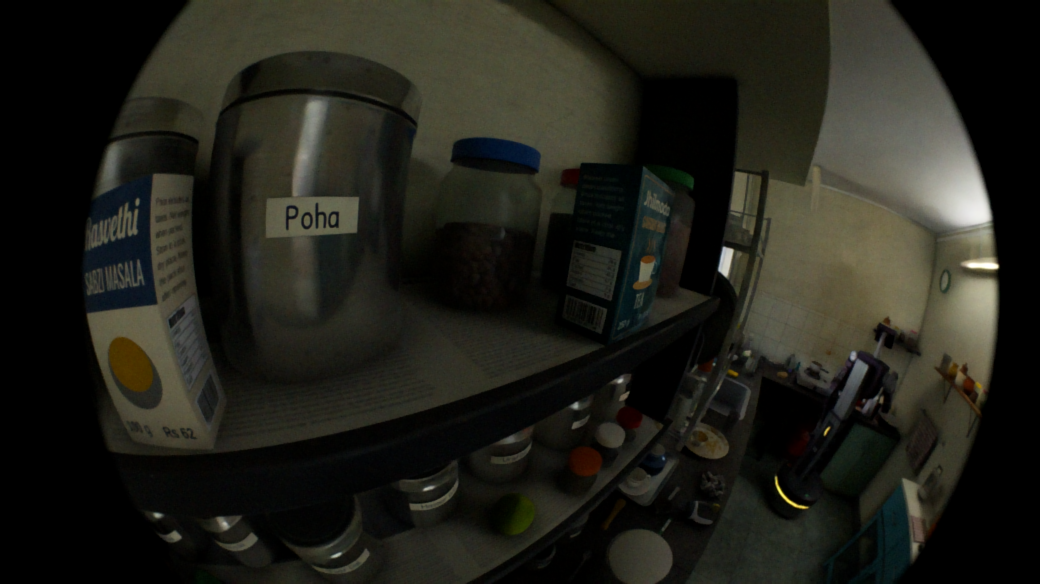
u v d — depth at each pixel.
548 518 0.339
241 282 0.079
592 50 0.403
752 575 0.778
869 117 0.477
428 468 0.112
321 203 0.094
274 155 0.071
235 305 0.080
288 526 0.129
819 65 0.184
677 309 0.363
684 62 0.391
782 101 0.358
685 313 0.350
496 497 0.366
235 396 0.077
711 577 0.875
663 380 0.592
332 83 0.076
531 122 0.381
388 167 0.123
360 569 0.165
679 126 0.495
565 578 0.521
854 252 1.473
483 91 0.312
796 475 1.244
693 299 0.446
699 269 0.516
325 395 0.106
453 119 0.302
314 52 0.062
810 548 0.750
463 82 0.289
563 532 0.326
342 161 0.096
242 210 0.071
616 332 0.223
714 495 0.781
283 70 0.057
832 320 1.706
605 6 0.286
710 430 1.215
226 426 0.060
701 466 0.976
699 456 1.025
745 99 0.431
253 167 0.067
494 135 0.350
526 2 0.281
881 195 1.005
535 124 0.387
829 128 0.836
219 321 0.083
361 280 0.125
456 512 0.324
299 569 0.137
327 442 0.082
